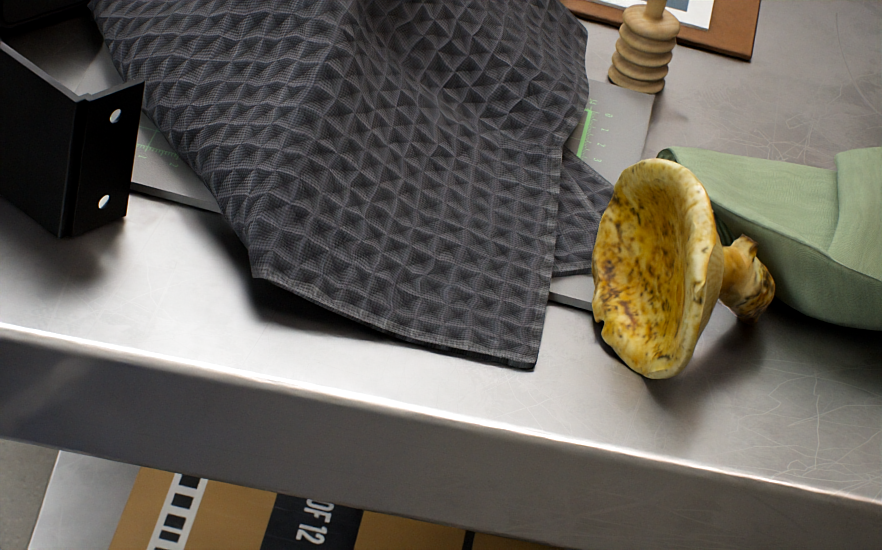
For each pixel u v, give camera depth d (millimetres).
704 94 886
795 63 917
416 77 801
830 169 861
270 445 720
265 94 761
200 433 719
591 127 847
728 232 812
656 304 747
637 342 744
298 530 1432
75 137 724
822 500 716
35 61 822
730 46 912
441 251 756
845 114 893
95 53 833
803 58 921
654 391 739
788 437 733
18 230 745
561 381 734
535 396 726
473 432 712
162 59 787
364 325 738
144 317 722
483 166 791
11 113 739
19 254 735
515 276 760
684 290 726
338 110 757
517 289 756
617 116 856
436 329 737
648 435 721
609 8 918
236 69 772
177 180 775
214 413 715
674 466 714
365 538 1437
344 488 727
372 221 750
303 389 710
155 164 780
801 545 725
